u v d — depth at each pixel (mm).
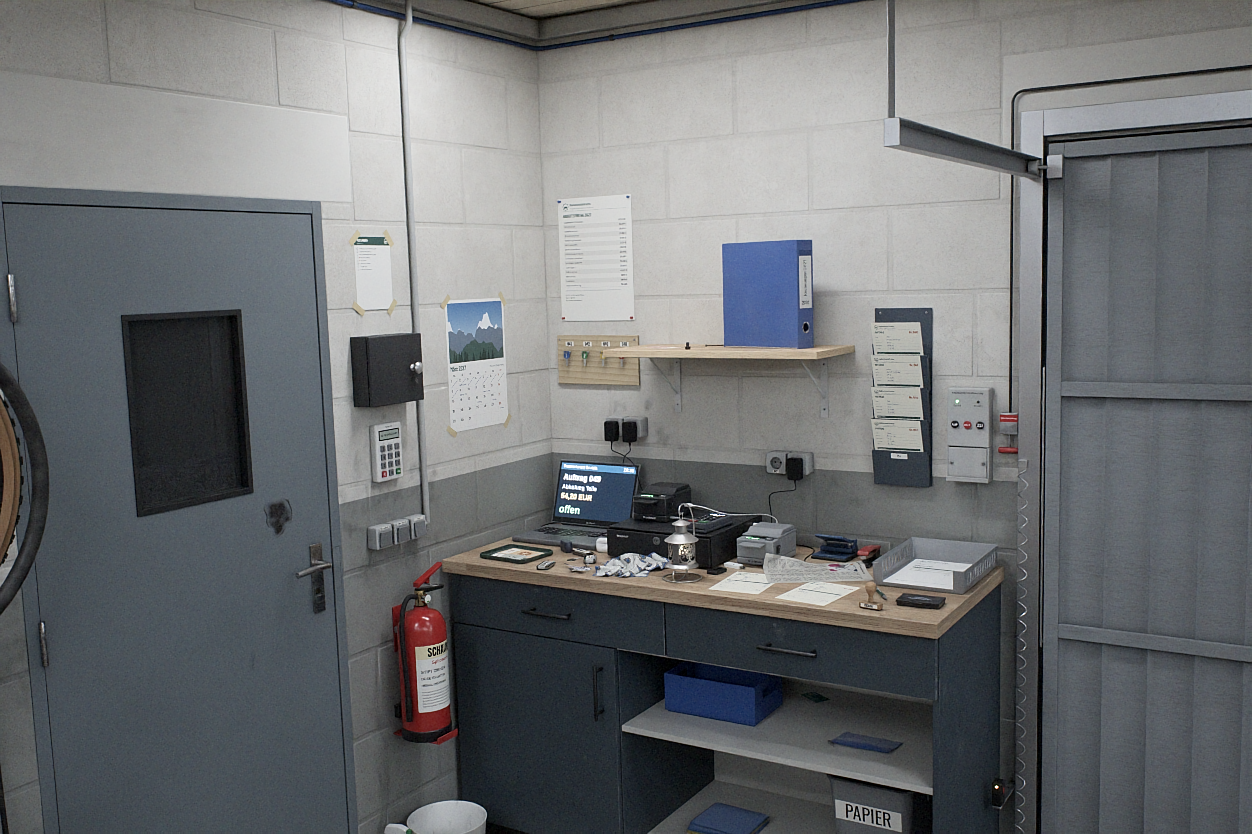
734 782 4011
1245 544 3086
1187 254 3085
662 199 3910
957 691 3120
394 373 3451
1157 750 3267
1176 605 3198
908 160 3465
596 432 4157
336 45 3313
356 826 3492
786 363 3744
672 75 3838
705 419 3921
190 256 2932
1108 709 3323
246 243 3077
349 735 3453
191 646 2977
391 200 3521
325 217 3301
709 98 3778
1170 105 3046
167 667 2919
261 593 3161
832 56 3549
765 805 3842
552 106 4096
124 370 2787
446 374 3762
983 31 3312
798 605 3111
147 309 2834
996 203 3349
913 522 3585
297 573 3194
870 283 3569
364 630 3491
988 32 3305
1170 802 3265
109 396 2756
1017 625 3409
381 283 3496
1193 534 3154
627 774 3559
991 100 3322
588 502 4098
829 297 3643
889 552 3396
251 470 3114
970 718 3237
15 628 2579
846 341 3630
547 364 4224
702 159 3817
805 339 3509
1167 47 3074
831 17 3537
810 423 3724
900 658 3007
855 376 3630
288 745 3261
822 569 3475
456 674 3813
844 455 3679
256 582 3145
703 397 3915
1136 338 3173
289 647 3251
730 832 3599
